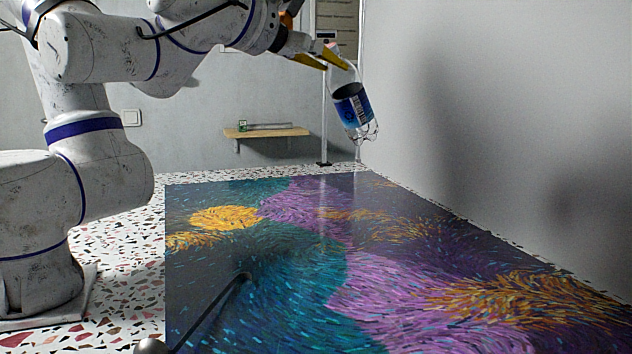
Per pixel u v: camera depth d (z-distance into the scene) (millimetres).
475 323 841
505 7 1199
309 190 1696
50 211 836
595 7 951
